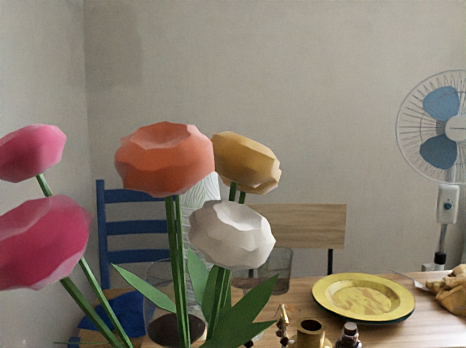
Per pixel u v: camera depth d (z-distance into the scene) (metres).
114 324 0.214
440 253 1.196
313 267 1.534
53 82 1.133
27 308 0.956
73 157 1.299
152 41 1.372
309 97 1.406
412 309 0.604
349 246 1.516
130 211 1.497
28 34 0.970
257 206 1.229
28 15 0.965
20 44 0.932
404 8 1.336
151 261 1.402
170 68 1.391
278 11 1.347
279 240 1.251
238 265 0.169
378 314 0.619
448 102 1.023
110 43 1.374
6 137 0.174
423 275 0.802
